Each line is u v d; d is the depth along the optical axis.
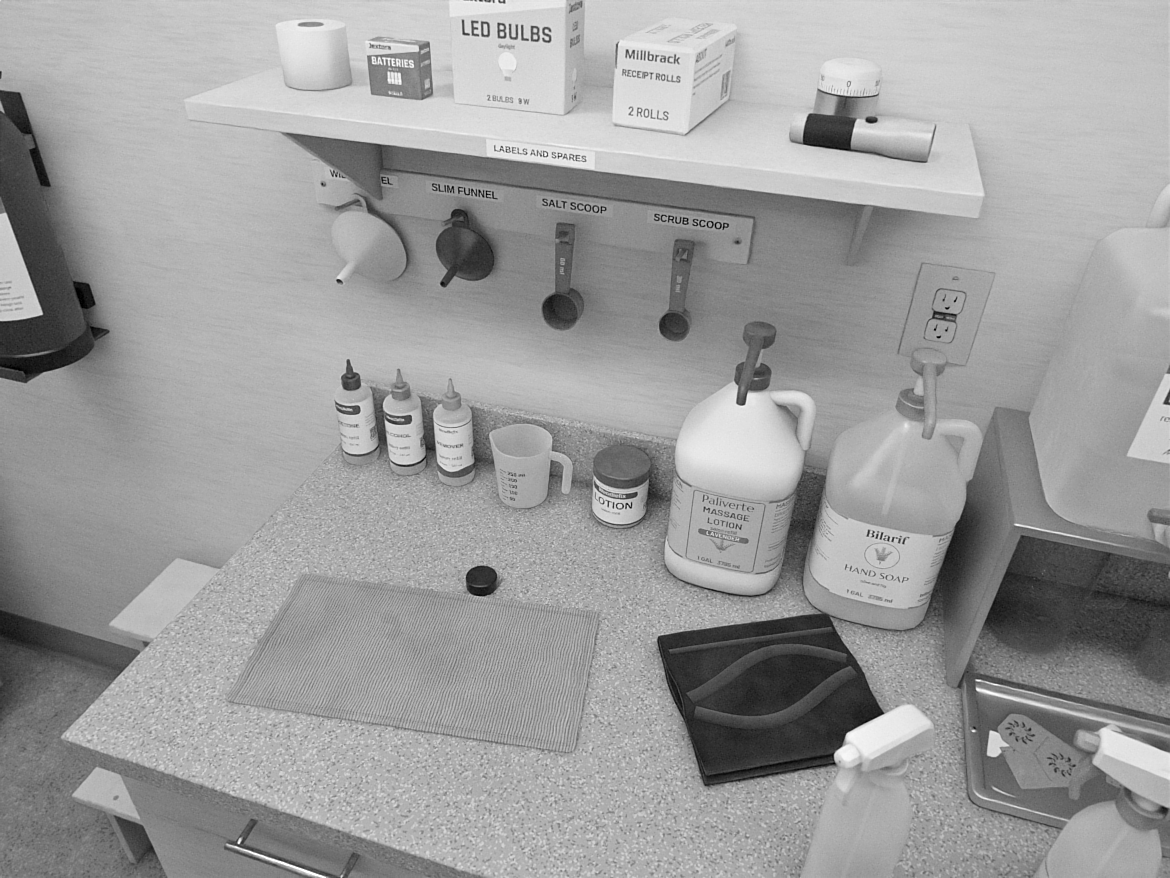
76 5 1.163
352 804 0.865
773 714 0.939
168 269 1.368
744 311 1.117
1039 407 0.966
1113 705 0.970
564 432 1.265
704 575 1.111
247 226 1.277
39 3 1.178
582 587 1.124
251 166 1.219
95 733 0.925
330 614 1.070
